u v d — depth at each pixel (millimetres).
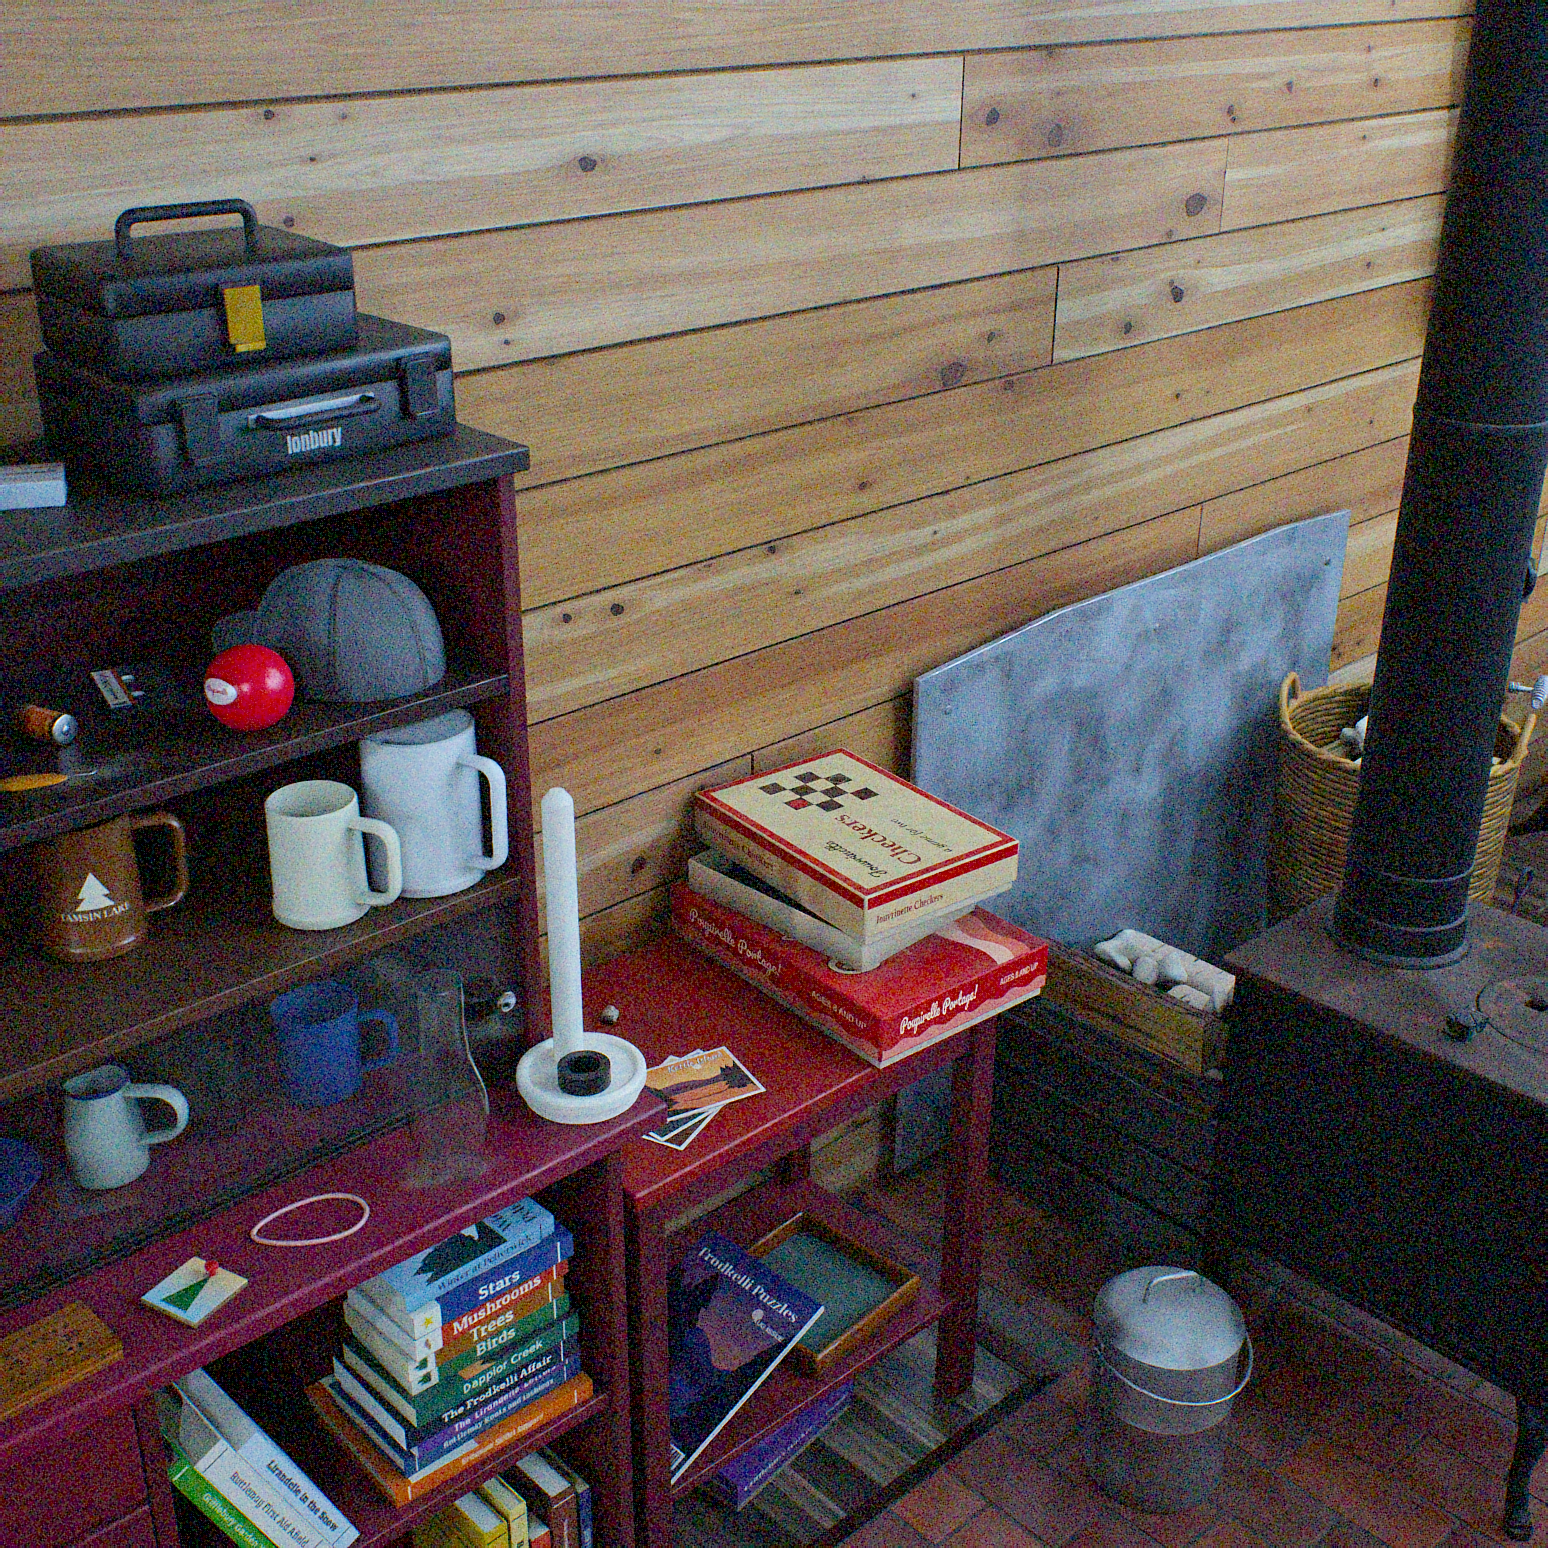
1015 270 2490
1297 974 2350
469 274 1913
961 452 2531
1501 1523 2336
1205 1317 2283
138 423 1467
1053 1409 2507
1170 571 2904
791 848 2235
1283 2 2705
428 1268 1798
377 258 1836
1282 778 3121
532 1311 1886
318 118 1748
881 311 2340
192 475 1503
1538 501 2156
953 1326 2496
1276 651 3192
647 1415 2079
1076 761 2881
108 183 1634
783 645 2408
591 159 1971
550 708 2171
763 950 2252
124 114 1627
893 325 2362
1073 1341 2627
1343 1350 2612
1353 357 3146
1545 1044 2213
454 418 1669
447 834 1751
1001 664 2672
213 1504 1653
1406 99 3010
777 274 2201
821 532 2390
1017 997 2251
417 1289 1771
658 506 2189
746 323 2195
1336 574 3253
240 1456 1658
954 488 2548
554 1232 1879
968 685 2635
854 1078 2123
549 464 2059
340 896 1709
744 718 2401
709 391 2186
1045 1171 2866
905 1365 2597
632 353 2090
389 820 1740
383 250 1837
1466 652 2197
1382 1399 2528
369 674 1652
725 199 2115
